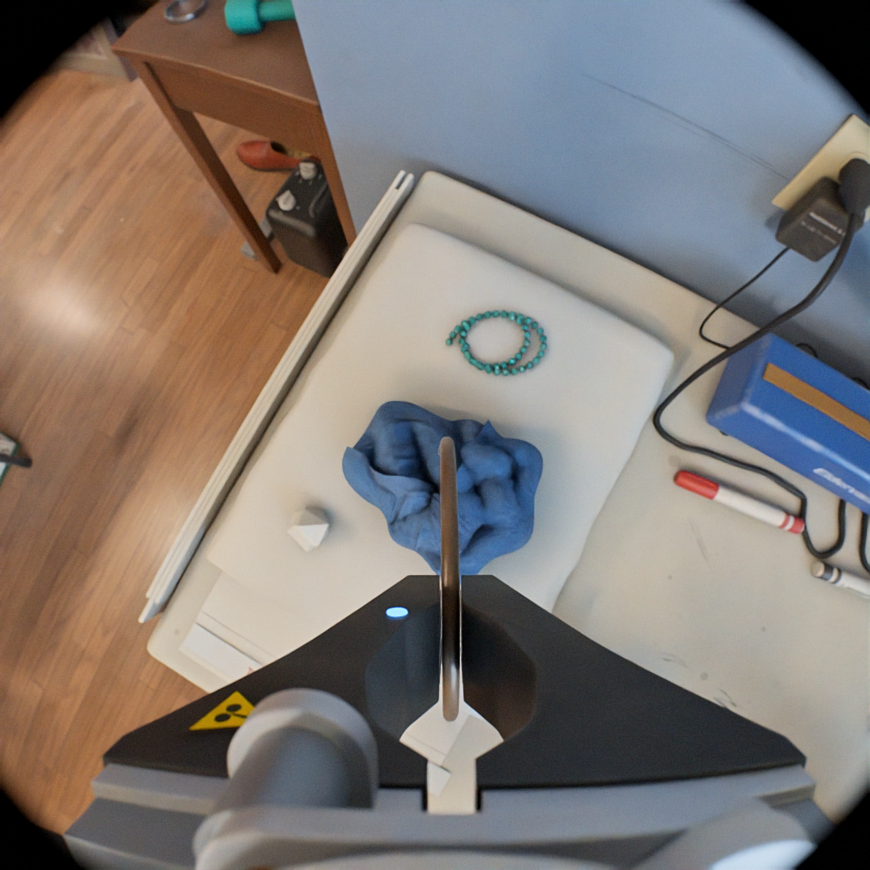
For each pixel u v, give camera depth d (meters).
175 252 1.310
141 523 1.190
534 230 0.498
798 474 0.455
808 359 0.396
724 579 0.440
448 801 0.412
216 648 0.432
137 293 1.292
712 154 0.362
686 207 0.428
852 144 0.277
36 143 1.398
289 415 0.422
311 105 0.559
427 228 0.444
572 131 0.413
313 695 0.051
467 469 0.329
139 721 1.111
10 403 1.247
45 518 1.194
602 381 0.413
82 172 1.366
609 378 0.414
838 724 0.414
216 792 0.051
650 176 0.416
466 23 0.355
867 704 0.416
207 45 0.575
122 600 1.160
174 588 0.452
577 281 0.488
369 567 0.389
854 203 0.284
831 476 0.410
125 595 1.162
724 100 0.313
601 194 0.468
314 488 0.401
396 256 0.441
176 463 1.214
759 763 0.052
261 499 0.404
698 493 0.443
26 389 1.252
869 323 0.423
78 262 1.313
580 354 0.416
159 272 1.301
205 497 0.442
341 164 0.633
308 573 0.389
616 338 0.420
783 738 0.056
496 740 0.420
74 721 1.110
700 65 0.298
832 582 0.426
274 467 0.409
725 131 0.336
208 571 0.446
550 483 0.400
